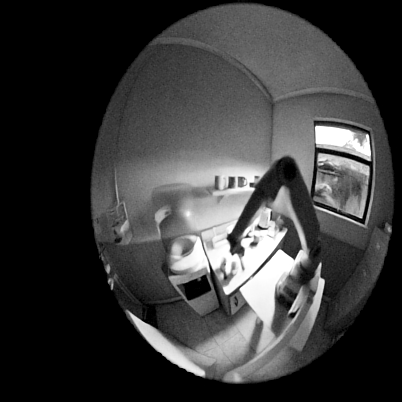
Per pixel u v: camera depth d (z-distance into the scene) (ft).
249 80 2.229
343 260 1.150
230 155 2.544
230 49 0.918
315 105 1.826
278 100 3.194
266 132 3.613
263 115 3.240
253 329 1.278
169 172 1.440
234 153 2.632
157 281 1.106
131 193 0.719
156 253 1.250
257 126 3.112
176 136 1.368
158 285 1.096
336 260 1.460
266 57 1.142
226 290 1.151
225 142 2.323
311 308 0.484
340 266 1.196
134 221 0.791
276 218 4.168
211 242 2.314
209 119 1.813
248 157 3.104
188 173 1.786
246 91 2.312
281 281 1.129
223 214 2.794
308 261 0.734
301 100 2.270
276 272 1.451
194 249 1.476
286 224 3.696
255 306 0.838
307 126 2.429
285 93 2.642
